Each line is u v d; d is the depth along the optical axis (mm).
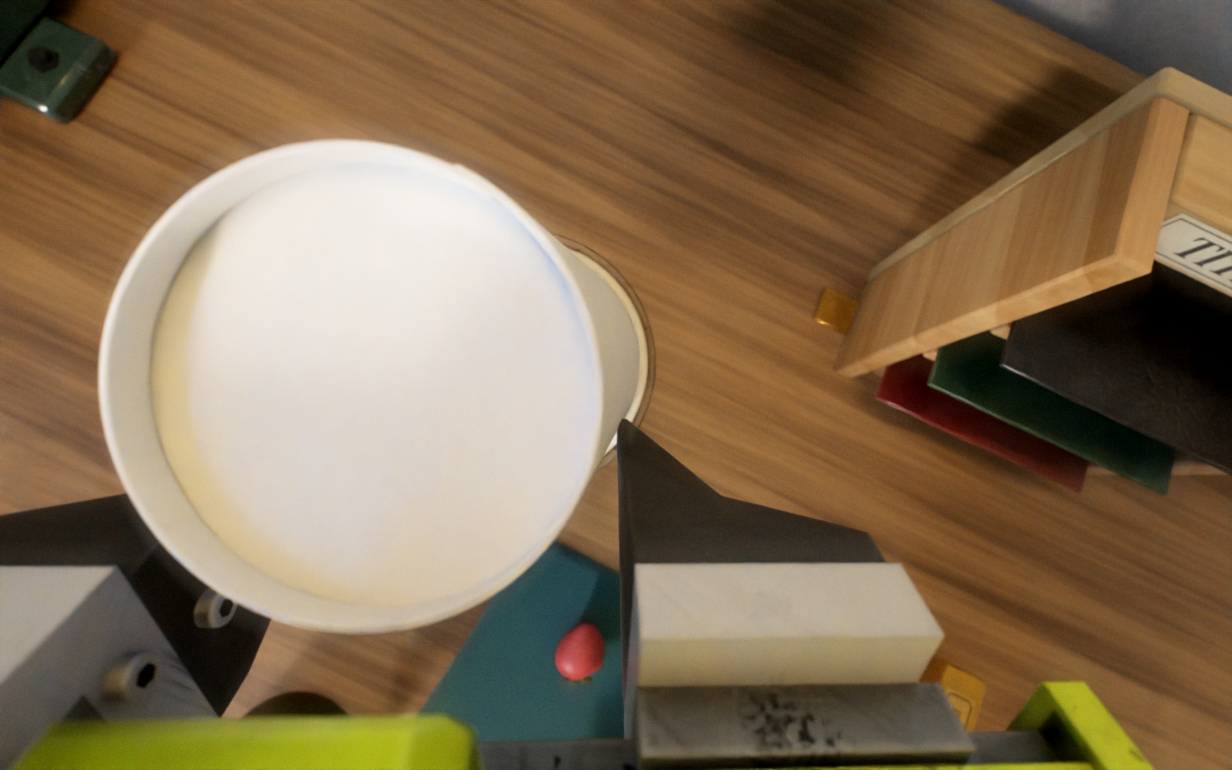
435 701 254
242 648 92
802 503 291
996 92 305
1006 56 285
